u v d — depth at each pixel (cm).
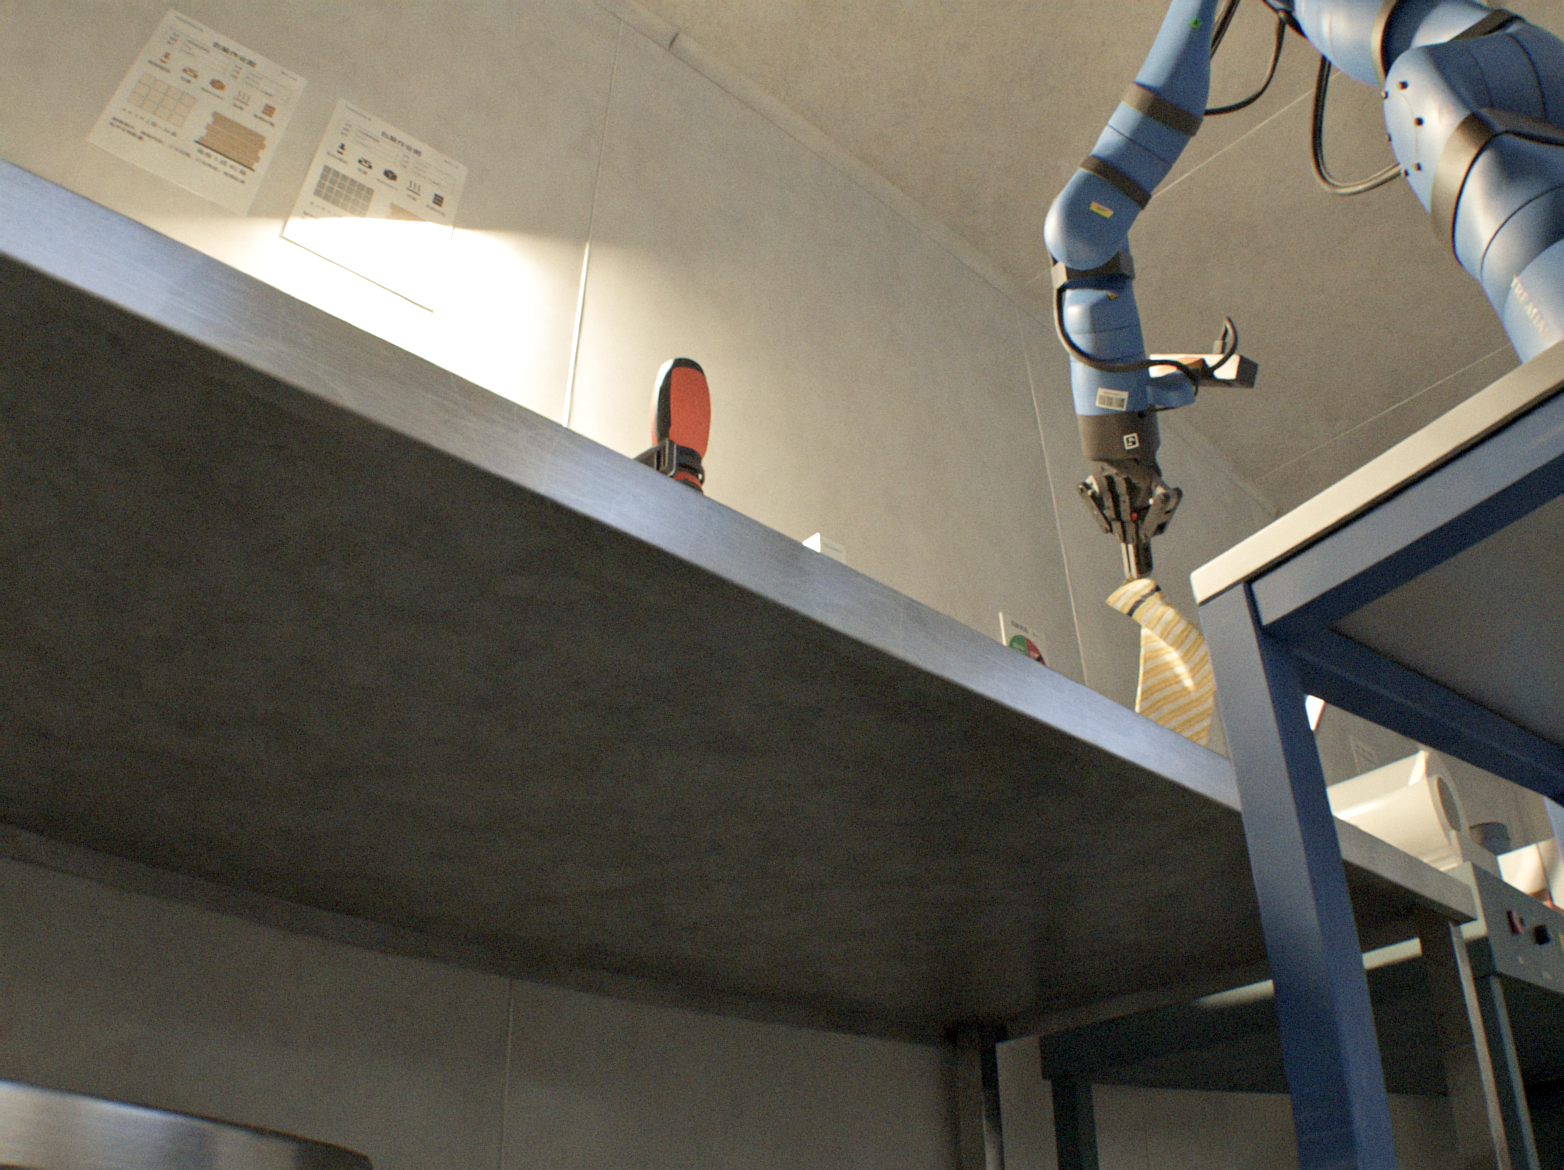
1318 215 244.6
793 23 207.1
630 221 176.7
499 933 104.5
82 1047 80.7
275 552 50.2
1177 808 79.3
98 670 59.8
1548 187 46.7
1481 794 410.1
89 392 40.4
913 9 204.2
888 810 77.8
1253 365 104.4
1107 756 64.5
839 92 221.0
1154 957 118.3
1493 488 33.4
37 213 32.4
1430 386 294.0
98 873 86.4
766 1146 122.3
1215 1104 187.9
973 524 209.3
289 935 97.2
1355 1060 32.5
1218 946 115.9
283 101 136.3
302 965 96.8
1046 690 61.9
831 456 187.1
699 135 202.4
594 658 59.0
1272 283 263.9
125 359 39.0
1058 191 242.4
